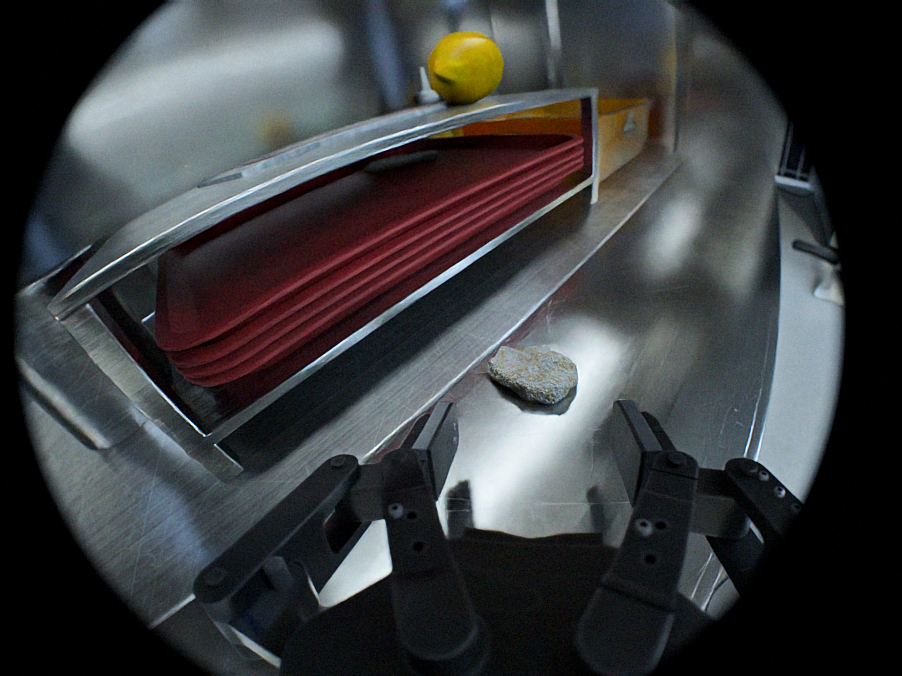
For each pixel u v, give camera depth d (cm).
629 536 5.0
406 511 6.7
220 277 24.0
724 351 16.3
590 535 6.0
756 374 14.4
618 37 48.2
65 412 17.6
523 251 30.7
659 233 28.5
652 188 37.9
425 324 25.0
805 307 40.1
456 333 23.4
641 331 19.4
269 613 5.2
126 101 29.7
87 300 9.7
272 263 23.2
